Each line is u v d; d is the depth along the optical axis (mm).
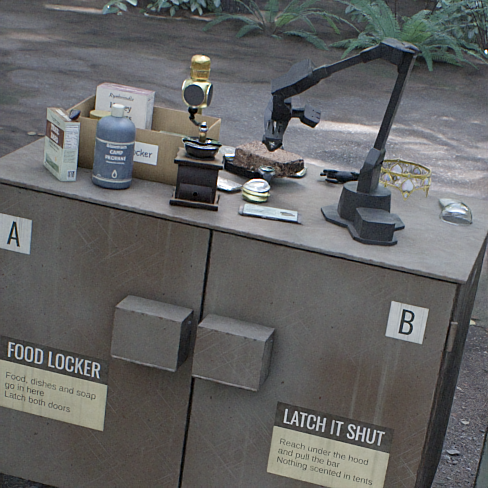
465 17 11755
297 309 3260
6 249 3381
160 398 3441
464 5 11996
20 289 3415
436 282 3153
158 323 3254
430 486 3917
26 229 3347
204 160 3288
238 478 3476
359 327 3240
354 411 3328
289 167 3588
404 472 3359
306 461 3411
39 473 3613
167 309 3297
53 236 3338
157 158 3447
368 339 3247
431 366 3235
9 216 3344
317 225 3342
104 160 3322
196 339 3246
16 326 3459
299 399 3350
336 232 3313
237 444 3439
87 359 3446
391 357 3250
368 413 3321
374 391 3295
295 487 3447
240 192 3503
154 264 3303
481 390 5025
